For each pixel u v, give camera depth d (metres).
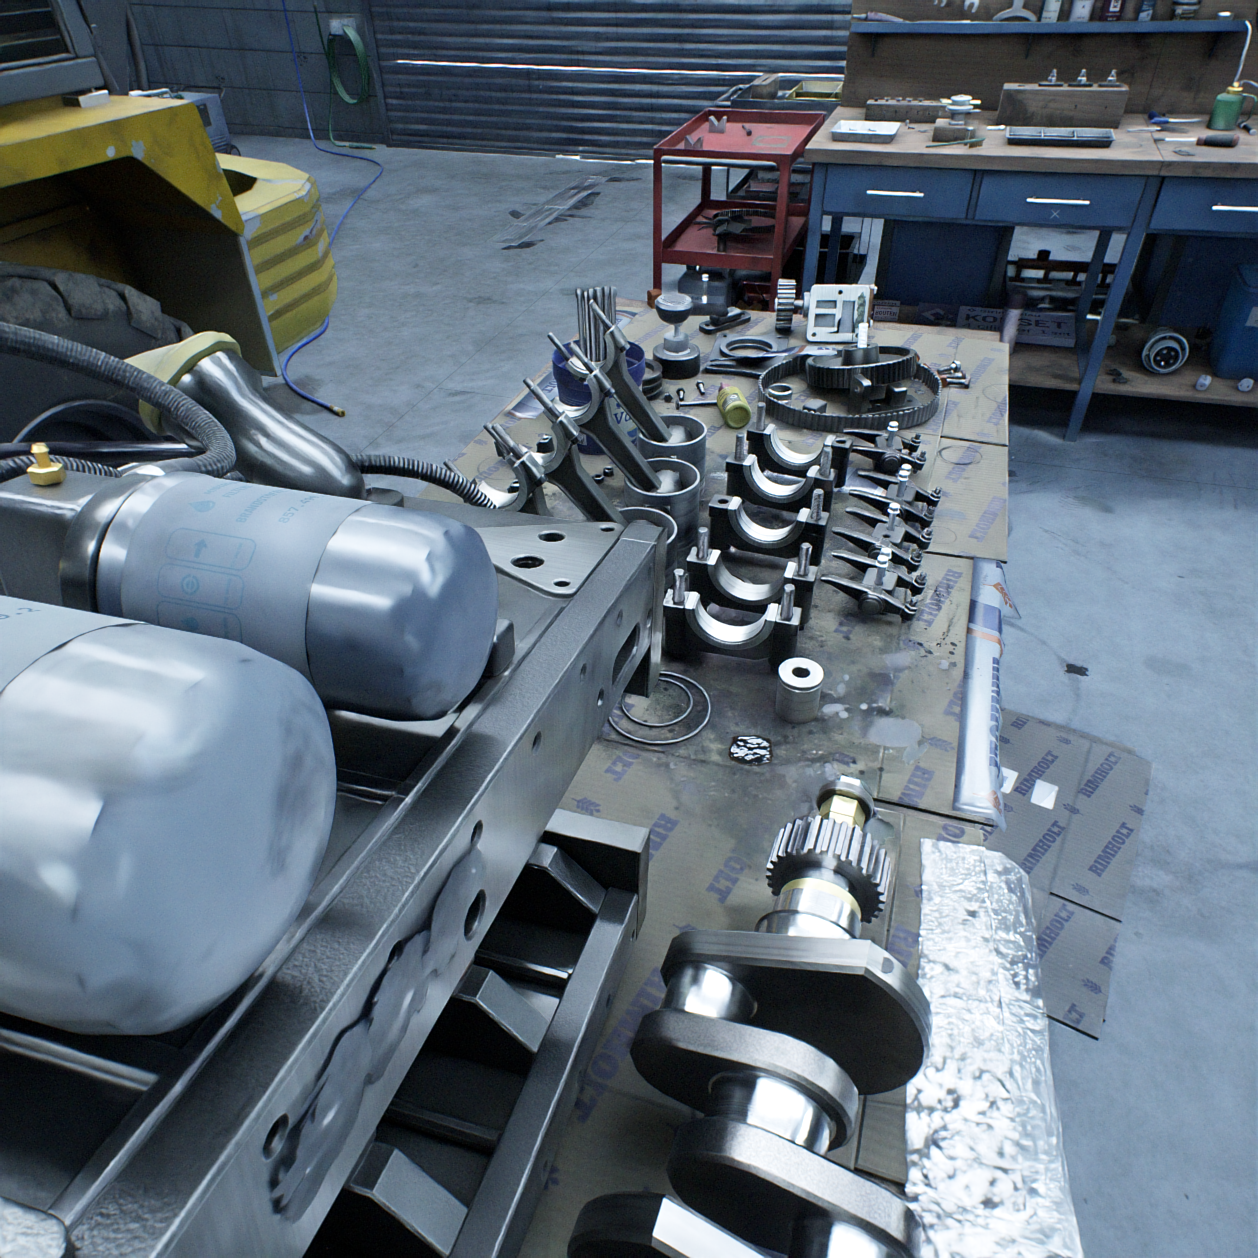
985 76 3.205
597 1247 0.452
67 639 0.205
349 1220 0.449
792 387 1.500
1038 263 3.920
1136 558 2.656
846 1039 0.572
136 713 0.187
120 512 0.319
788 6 5.823
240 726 0.203
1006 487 1.238
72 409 1.882
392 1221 0.437
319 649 0.299
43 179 2.084
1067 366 3.224
